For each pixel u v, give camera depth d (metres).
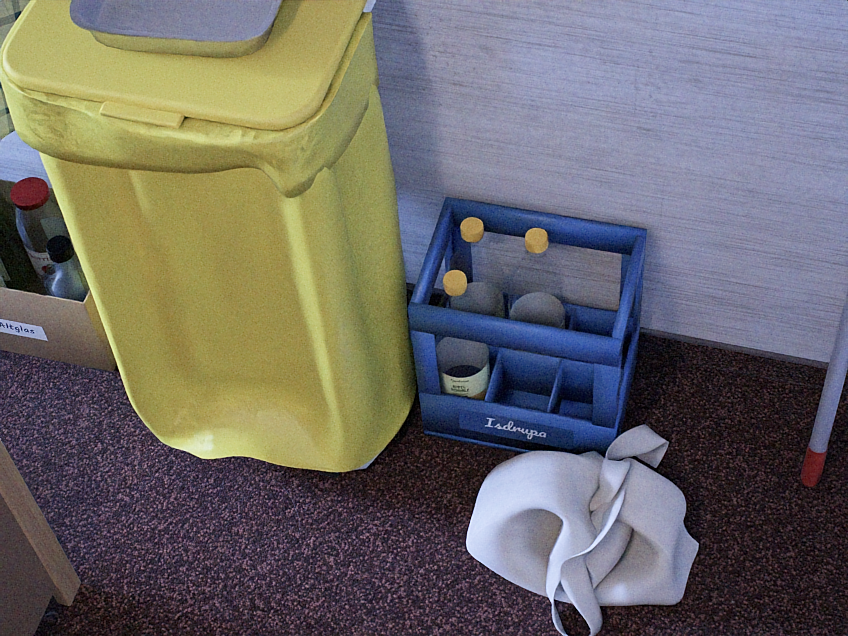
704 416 2.146
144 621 2.013
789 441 2.113
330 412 1.991
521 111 1.879
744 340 2.128
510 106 1.878
